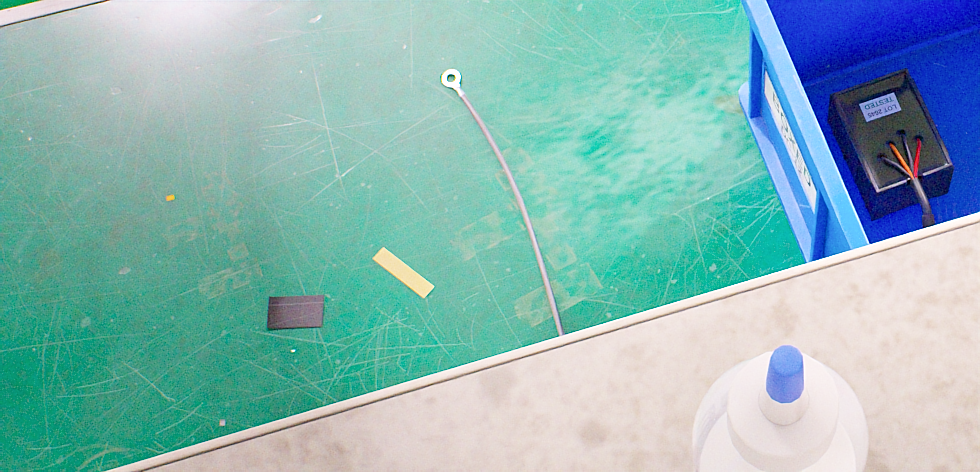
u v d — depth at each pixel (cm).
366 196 111.8
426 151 113.3
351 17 116.7
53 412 104.9
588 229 112.0
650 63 117.0
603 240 111.8
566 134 114.5
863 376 56.2
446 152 113.4
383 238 110.8
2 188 110.2
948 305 57.4
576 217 112.3
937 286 57.6
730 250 112.2
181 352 106.9
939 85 117.0
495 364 55.5
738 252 112.2
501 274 110.4
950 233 58.4
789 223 112.4
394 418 54.5
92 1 115.7
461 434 54.5
